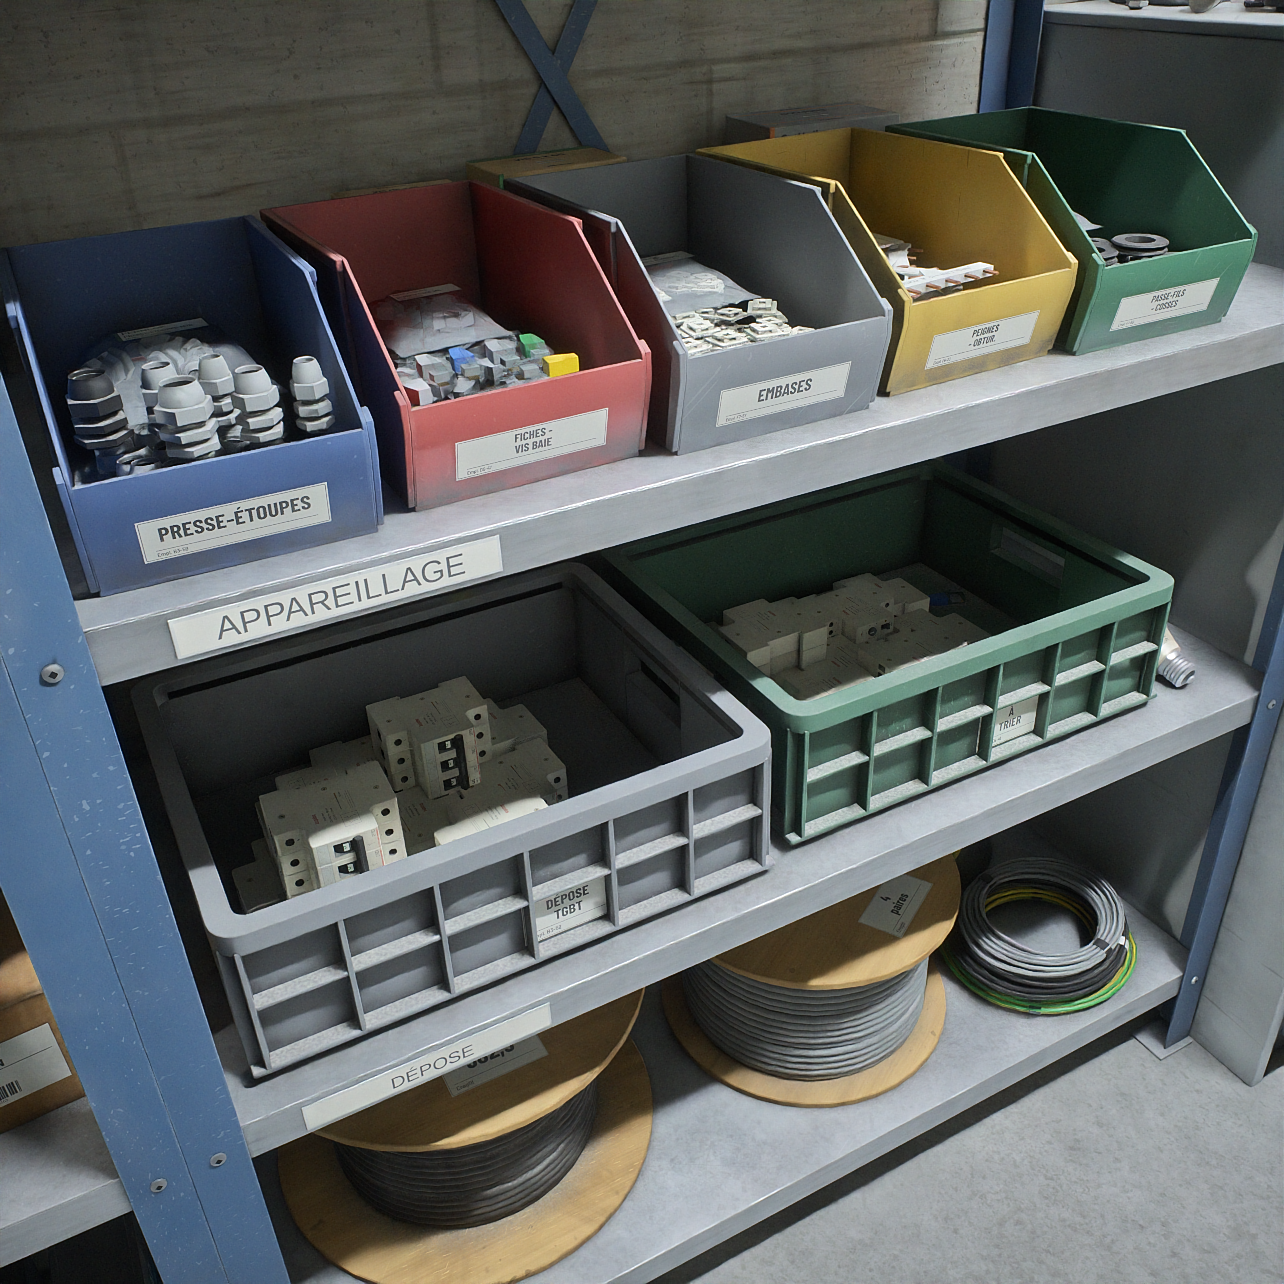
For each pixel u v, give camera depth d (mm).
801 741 906
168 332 693
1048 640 986
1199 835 1285
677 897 899
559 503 676
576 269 727
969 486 1225
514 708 1055
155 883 651
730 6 1057
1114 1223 1193
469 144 1004
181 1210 765
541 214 748
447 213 836
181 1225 770
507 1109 954
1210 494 1154
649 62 1045
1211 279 863
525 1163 1059
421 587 649
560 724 1094
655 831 870
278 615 617
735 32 1070
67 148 871
